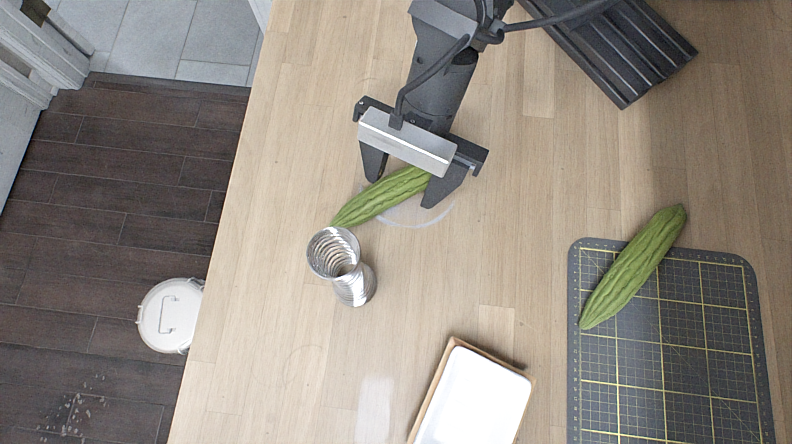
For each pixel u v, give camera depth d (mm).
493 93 562
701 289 485
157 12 1819
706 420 448
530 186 525
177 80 1723
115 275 1506
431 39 339
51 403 1391
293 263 502
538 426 451
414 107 398
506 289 491
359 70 575
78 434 1364
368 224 515
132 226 1555
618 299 451
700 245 502
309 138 547
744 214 512
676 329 474
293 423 454
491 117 552
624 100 539
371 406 458
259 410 458
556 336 476
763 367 461
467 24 306
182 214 1566
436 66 302
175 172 1612
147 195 1588
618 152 537
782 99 554
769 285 488
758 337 470
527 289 491
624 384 458
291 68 577
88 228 1555
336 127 551
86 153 1639
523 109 555
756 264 495
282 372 469
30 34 1472
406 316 484
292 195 526
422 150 367
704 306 480
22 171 1621
